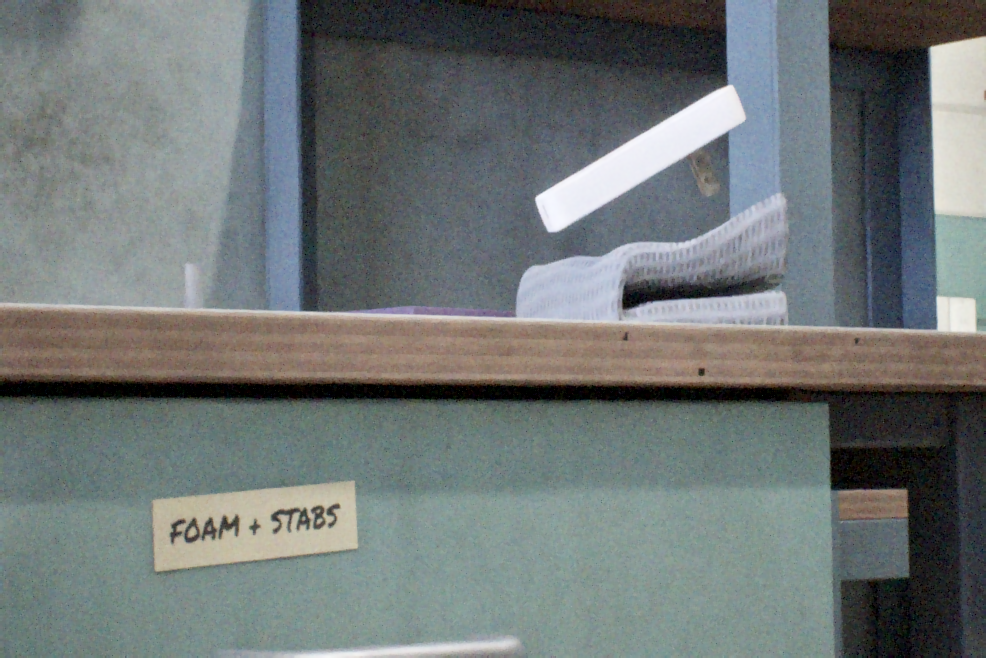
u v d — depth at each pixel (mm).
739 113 1095
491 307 1737
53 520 814
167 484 839
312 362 861
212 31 1617
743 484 991
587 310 1097
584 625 940
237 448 856
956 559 1091
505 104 1754
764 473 998
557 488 936
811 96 1304
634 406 960
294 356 857
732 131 1313
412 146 1705
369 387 923
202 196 1606
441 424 906
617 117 1813
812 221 1299
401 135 1700
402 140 1700
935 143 6126
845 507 1308
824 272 1302
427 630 898
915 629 1107
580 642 938
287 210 1609
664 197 1835
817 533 1013
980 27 1866
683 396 1078
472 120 1736
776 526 1000
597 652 943
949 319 6055
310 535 871
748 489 992
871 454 1138
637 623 955
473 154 1735
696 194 1853
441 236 1715
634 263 1070
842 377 1009
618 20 1804
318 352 863
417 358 887
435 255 1711
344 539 879
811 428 1014
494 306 1738
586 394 1035
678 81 1849
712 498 981
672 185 1840
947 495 1096
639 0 1734
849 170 1948
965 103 6196
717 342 970
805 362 997
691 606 971
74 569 817
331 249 1662
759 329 984
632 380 944
